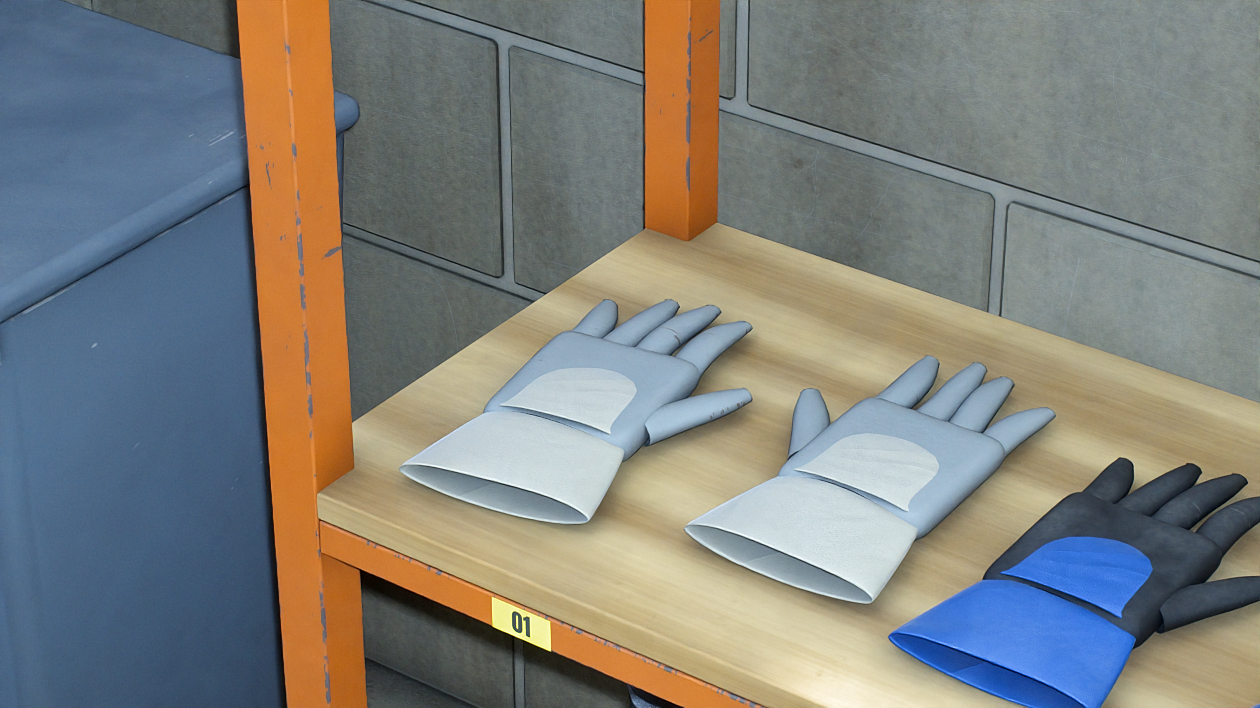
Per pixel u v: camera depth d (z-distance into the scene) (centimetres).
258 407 216.1
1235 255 193.2
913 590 170.5
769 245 203.9
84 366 199.2
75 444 201.0
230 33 237.5
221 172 203.6
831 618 168.3
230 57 218.1
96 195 200.4
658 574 171.9
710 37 199.1
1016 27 195.3
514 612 172.9
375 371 243.8
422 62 226.8
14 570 201.7
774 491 175.5
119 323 200.6
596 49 216.6
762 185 212.9
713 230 205.7
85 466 202.6
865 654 165.5
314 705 187.1
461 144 227.9
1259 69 186.4
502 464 177.3
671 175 202.7
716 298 198.0
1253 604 169.4
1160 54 190.0
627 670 169.4
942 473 176.7
